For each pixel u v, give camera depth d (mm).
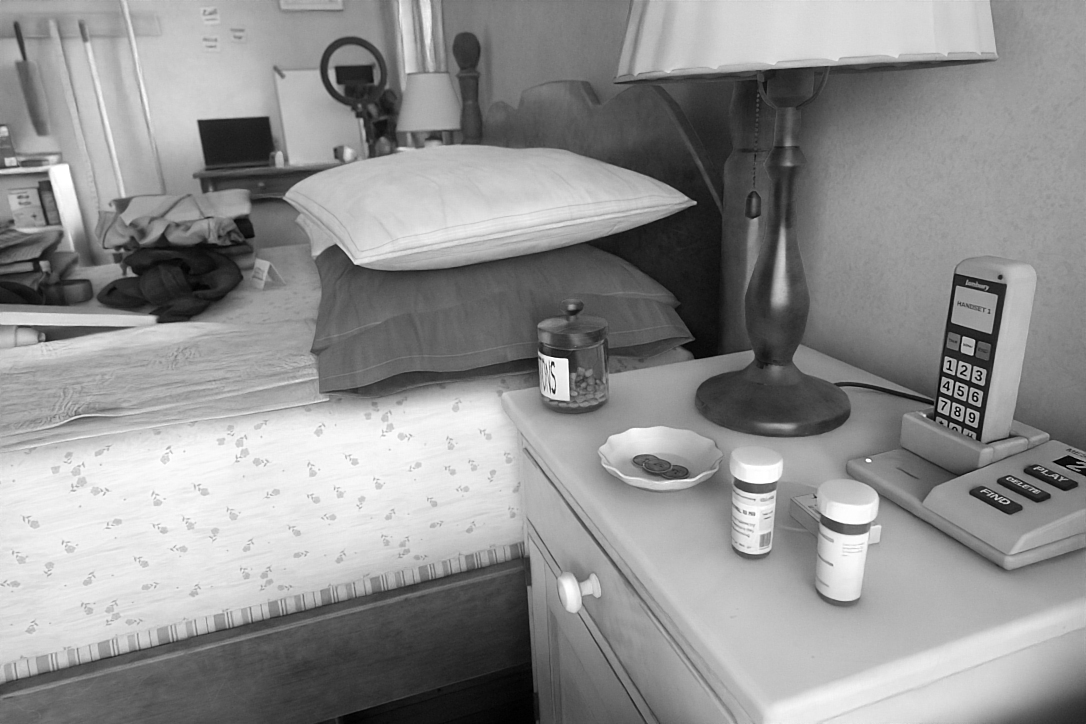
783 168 622
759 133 824
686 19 518
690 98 1087
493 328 875
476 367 846
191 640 808
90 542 750
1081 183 571
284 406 835
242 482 782
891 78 730
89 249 3542
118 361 1030
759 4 484
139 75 3373
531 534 806
